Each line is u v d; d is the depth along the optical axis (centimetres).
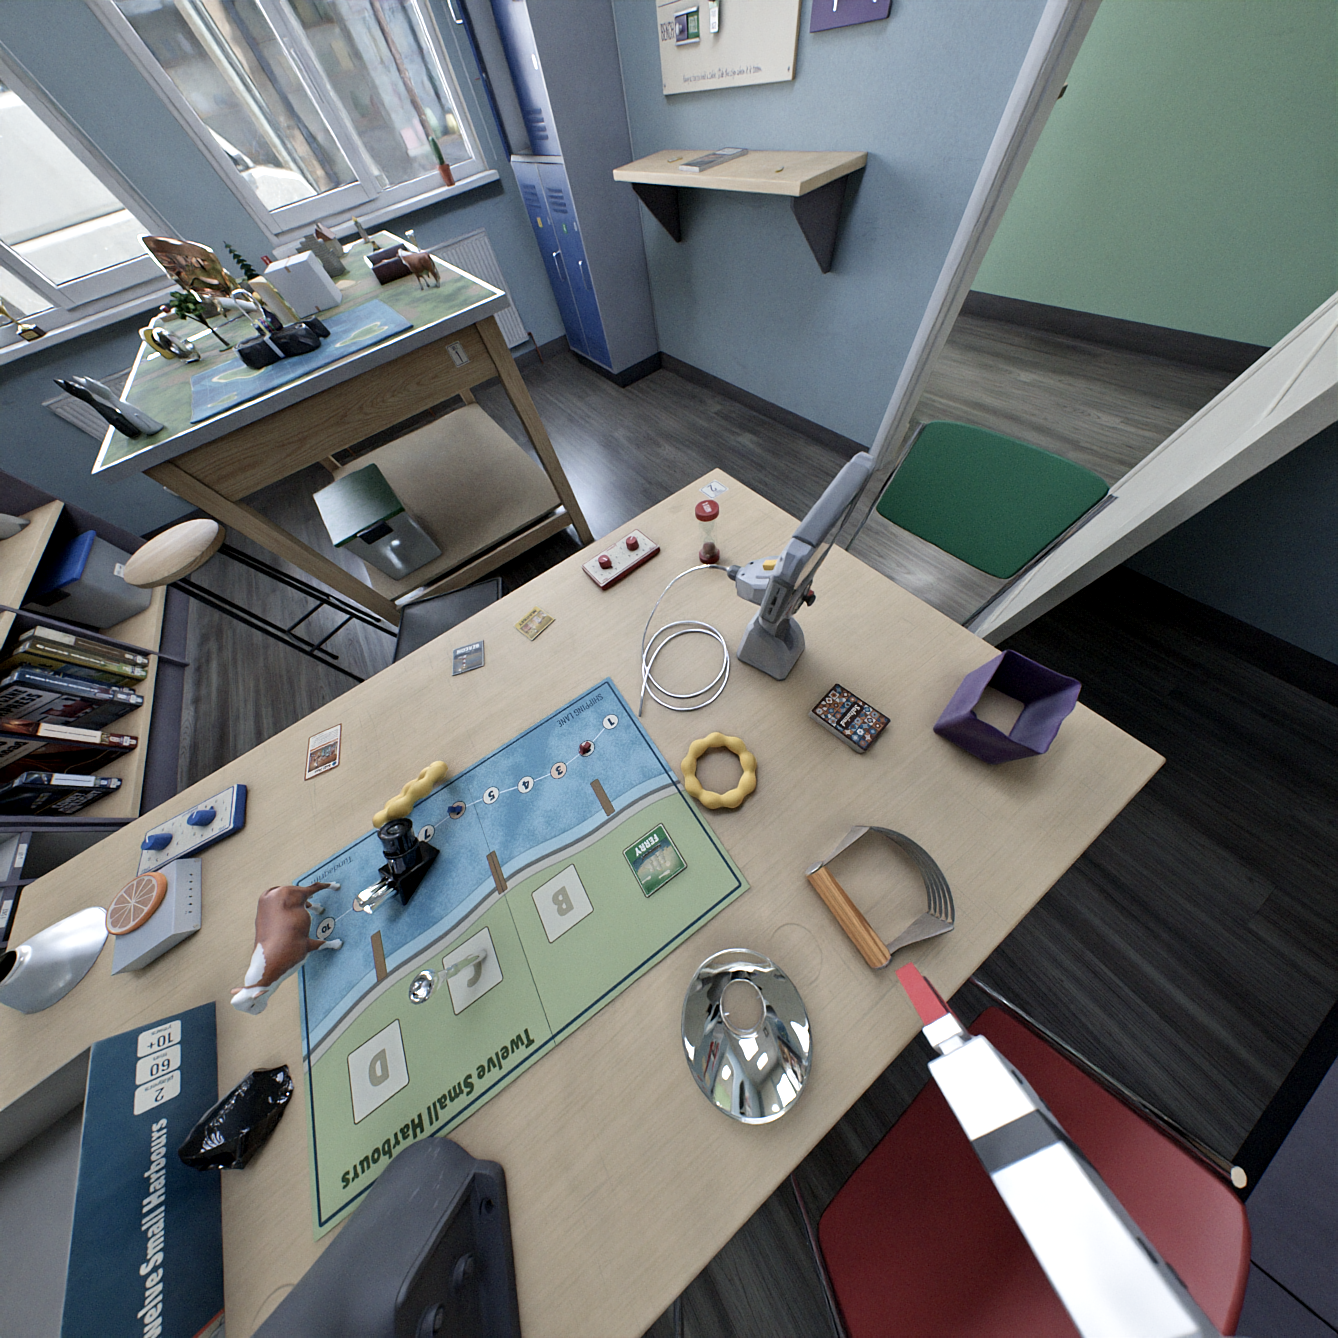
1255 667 108.3
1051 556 107.5
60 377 176.9
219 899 45.0
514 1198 29.6
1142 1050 76.6
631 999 34.6
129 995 41.3
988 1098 18.3
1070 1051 33.7
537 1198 29.5
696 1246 27.2
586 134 160.1
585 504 193.3
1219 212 147.9
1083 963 84.0
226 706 161.9
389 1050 35.2
